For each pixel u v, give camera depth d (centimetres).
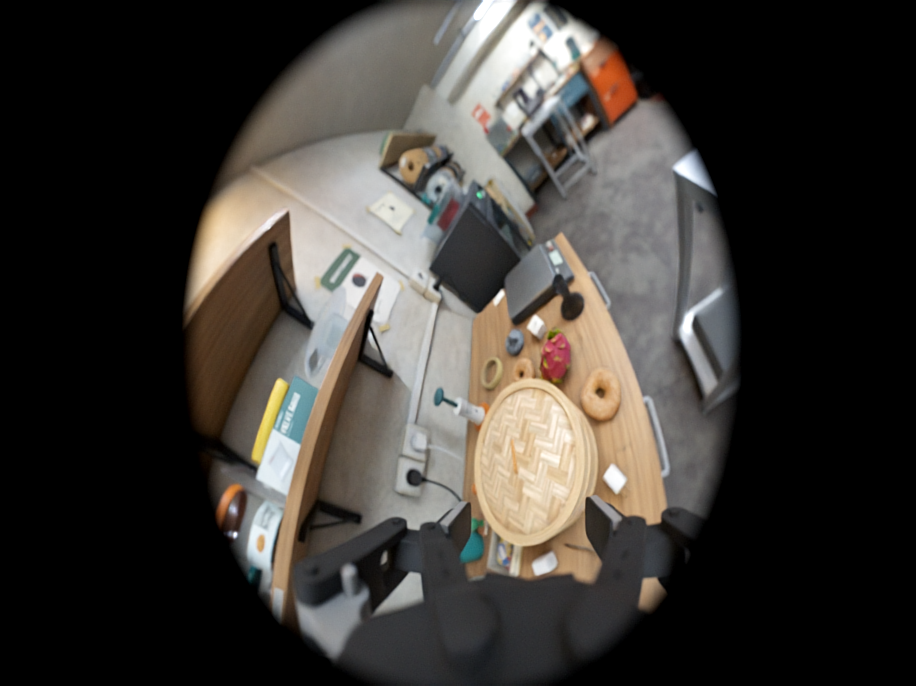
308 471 15.9
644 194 79.7
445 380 69.7
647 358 66.6
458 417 67.0
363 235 66.4
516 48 109.4
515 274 62.8
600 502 6.2
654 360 62.5
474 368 72.8
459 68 122.3
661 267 65.5
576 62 83.1
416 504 43.9
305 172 51.7
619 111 97.5
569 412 23.4
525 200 221.1
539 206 224.8
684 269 29.4
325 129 61.7
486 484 31.9
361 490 36.0
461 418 67.8
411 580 32.4
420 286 74.5
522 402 32.5
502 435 33.0
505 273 81.2
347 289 53.2
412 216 97.7
